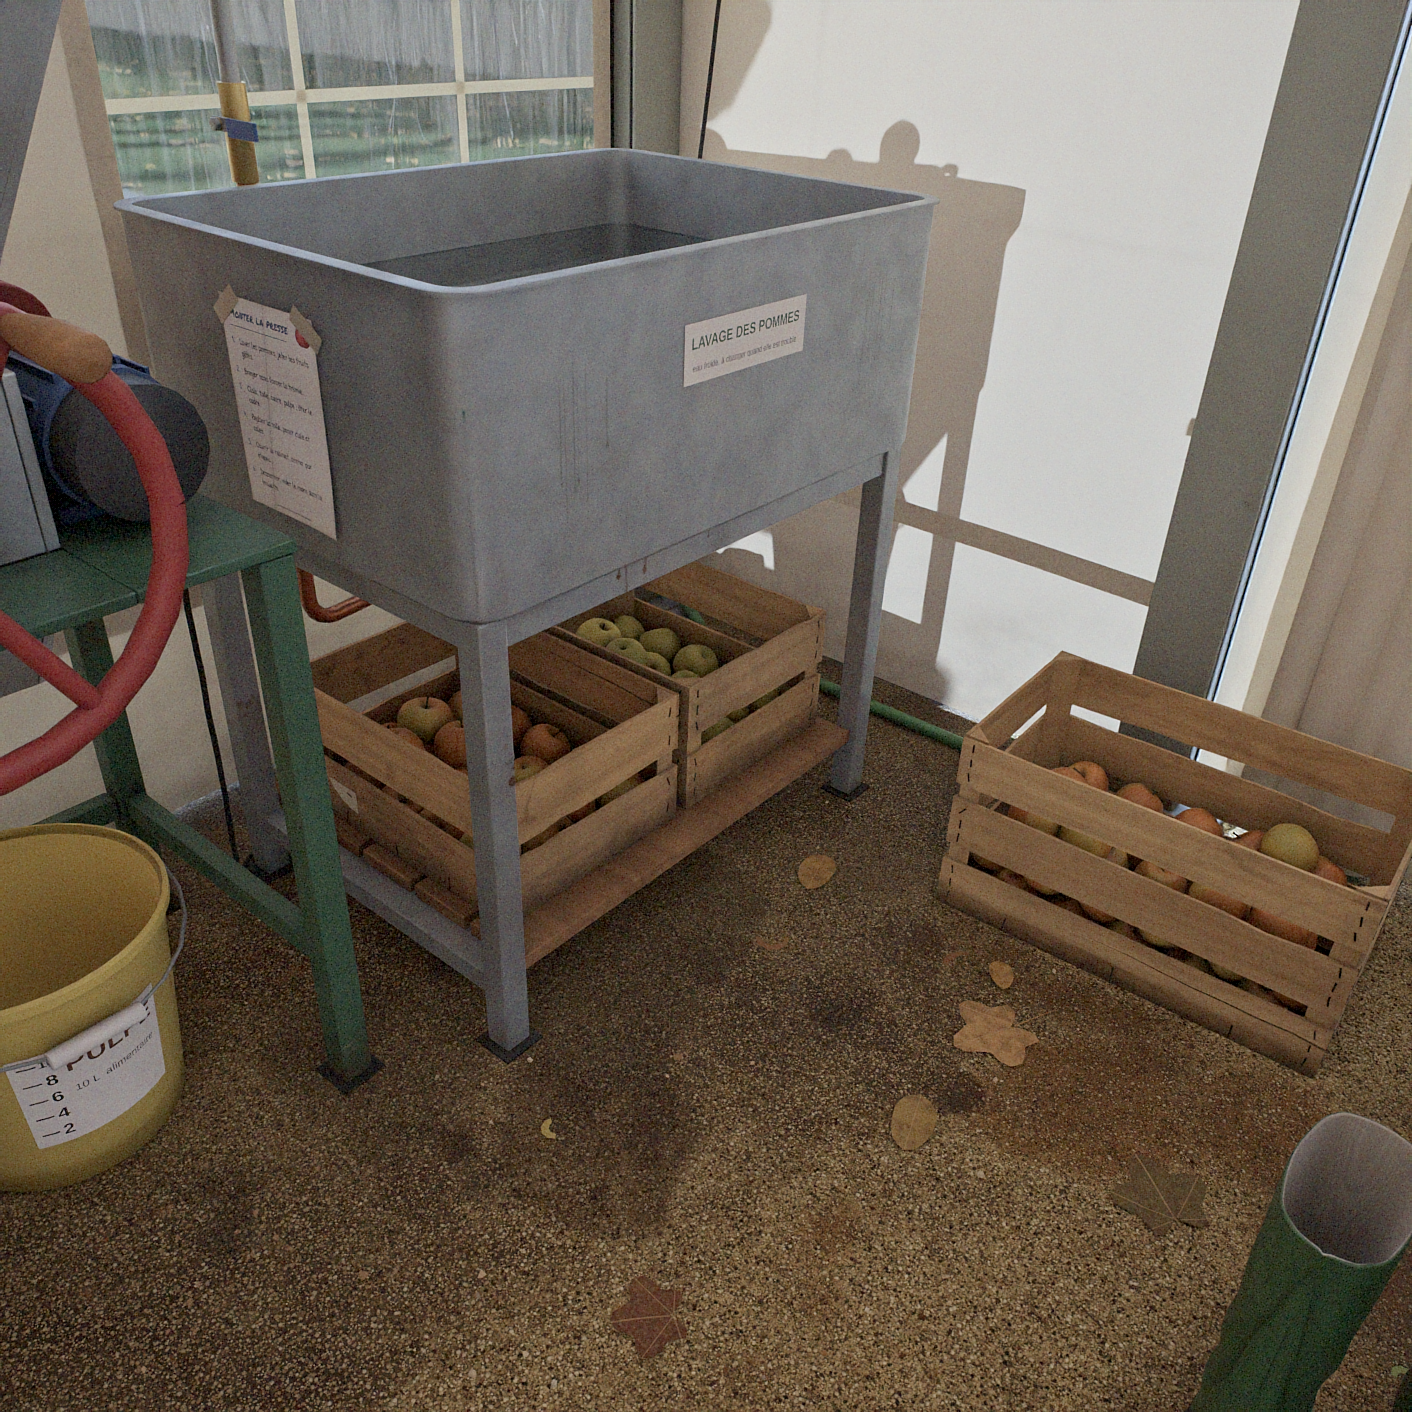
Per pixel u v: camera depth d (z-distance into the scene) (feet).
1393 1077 4.727
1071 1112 4.523
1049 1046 4.798
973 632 6.704
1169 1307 3.871
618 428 3.804
